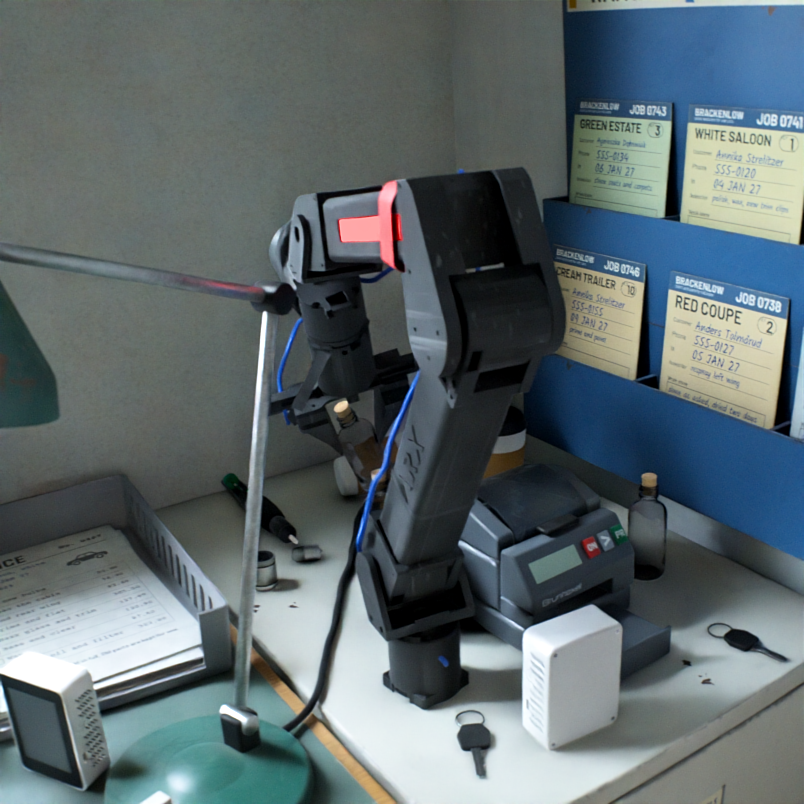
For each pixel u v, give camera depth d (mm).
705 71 924
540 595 844
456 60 1275
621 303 1039
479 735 765
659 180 996
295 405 941
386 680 839
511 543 873
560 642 725
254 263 1207
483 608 904
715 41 904
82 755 715
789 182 858
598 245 1061
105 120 1067
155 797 680
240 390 1238
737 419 896
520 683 835
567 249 1102
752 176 894
